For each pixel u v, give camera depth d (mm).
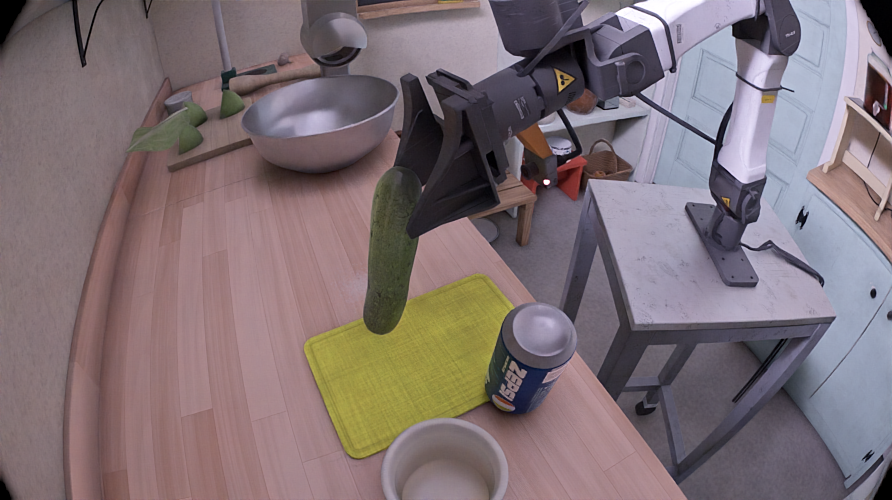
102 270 516
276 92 787
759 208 515
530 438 389
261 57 1335
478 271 558
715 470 1107
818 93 1147
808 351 549
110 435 364
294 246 601
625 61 329
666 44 332
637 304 532
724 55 1552
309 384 436
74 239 462
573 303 927
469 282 538
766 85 393
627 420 395
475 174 354
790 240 626
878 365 779
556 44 321
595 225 713
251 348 469
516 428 398
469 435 314
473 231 617
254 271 564
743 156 474
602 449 374
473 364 450
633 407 1323
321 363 452
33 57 312
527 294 527
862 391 852
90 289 461
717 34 1534
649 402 1221
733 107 460
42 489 206
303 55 1365
